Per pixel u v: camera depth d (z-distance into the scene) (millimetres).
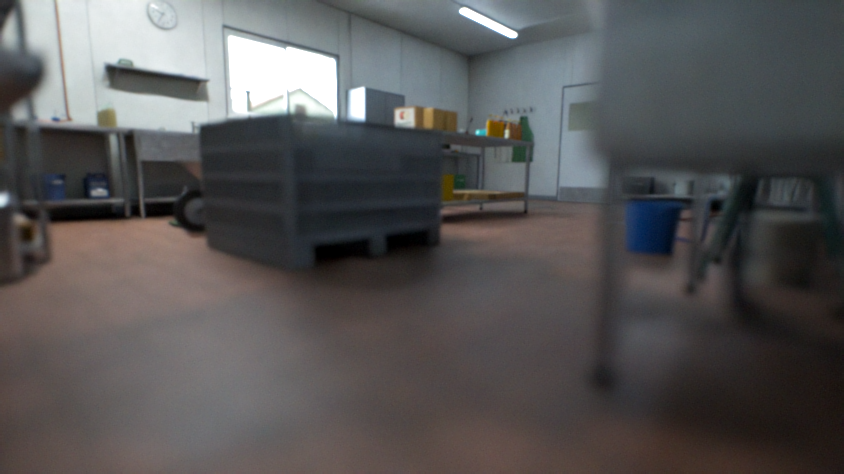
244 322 1409
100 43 4503
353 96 6801
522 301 1676
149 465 720
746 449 779
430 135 2844
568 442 794
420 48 8090
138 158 4353
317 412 884
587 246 2994
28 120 2188
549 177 8315
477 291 1812
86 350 1177
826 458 756
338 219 2338
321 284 1899
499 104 8870
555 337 1307
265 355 1157
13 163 2165
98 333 1300
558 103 8050
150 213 4991
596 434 819
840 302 1513
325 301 1648
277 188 2154
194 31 5162
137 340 1250
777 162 763
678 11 804
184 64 5118
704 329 870
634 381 1033
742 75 751
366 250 2554
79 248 2710
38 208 2251
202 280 1946
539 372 1074
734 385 1018
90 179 4259
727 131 773
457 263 2377
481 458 747
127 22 4658
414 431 823
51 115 4273
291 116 2054
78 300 1628
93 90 4500
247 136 2319
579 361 1140
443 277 2051
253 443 781
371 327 1375
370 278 2017
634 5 851
